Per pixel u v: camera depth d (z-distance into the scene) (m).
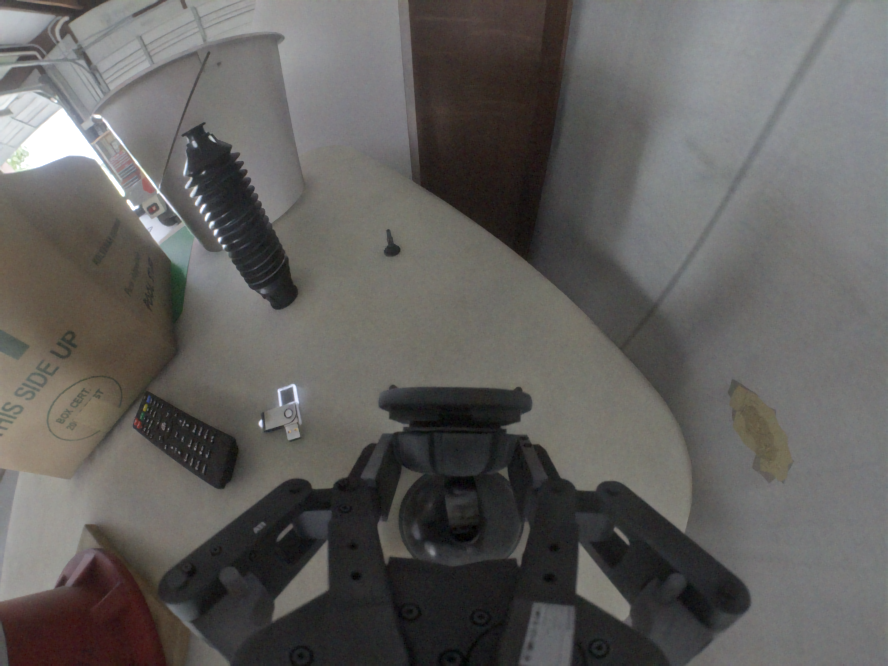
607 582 0.119
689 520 0.266
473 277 0.255
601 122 0.304
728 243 0.187
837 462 0.078
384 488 0.091
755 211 0.141
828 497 0.079
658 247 0.303
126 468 0.143
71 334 0.095
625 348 0.434
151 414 0.160
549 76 0.317
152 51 1.357
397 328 0.227
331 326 0.230
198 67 0.110
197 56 0.101
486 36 0.271
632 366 0.209
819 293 0.097
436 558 0.120
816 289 0.099
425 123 0.413
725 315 0.214
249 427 0.181
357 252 0.278
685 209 0.233
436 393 0.092
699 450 0.266
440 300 0.241
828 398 0.093
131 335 0.153
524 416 0.188
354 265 0.268
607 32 0.187
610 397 0.192
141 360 0.173
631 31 0.158
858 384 0.068
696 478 0.266
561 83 0.335
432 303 0.240
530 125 0.443
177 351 0.220
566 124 0.385
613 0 0.145
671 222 0.264
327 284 0.256
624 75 0.212
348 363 0.211
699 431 0.269
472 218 0.641
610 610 0.107
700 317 0.256
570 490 0.074
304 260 0.278
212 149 0.105
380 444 0.108
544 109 0.380
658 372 0.355
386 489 0.093
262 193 0.285
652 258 0.321
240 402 0.192
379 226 0.301
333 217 0.320
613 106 0.264
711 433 0.246
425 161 0.486
